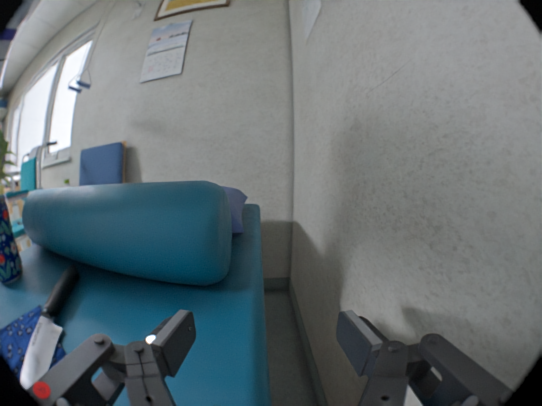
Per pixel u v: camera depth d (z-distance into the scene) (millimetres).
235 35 752
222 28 735
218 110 825
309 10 414
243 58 784
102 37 612
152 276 183
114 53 673
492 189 65
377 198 240
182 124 821
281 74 814
